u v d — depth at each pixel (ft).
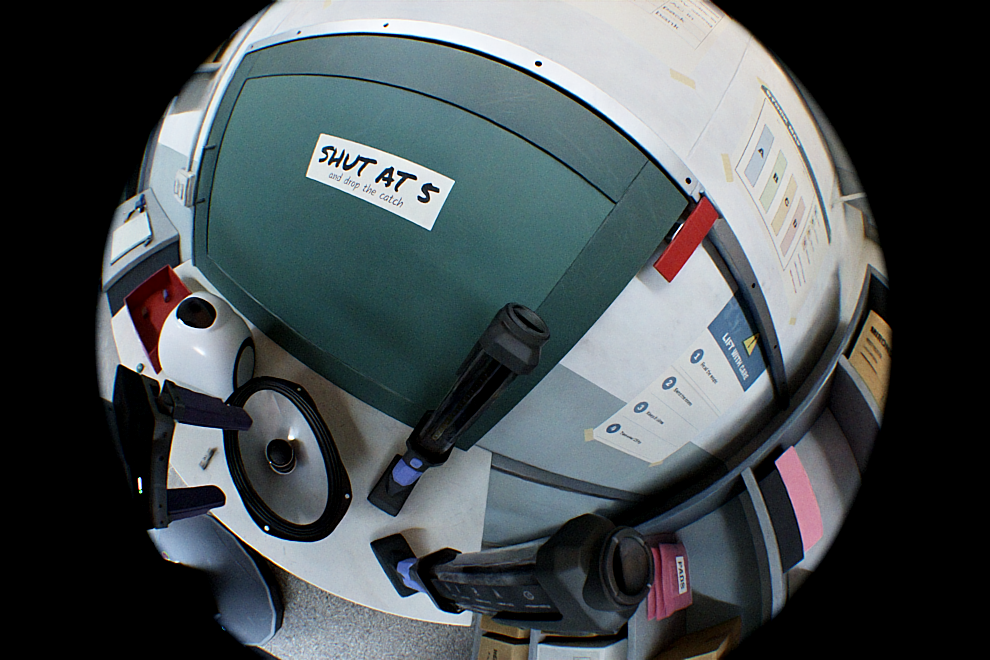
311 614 0.989
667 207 0.664
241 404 0.651
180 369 0.441
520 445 1.538
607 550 0.184
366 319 1.032
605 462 1.621
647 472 1.727
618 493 1.839
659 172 0.604
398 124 0.608
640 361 1.123
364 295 0.970
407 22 0.320
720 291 0.872
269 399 0.781
